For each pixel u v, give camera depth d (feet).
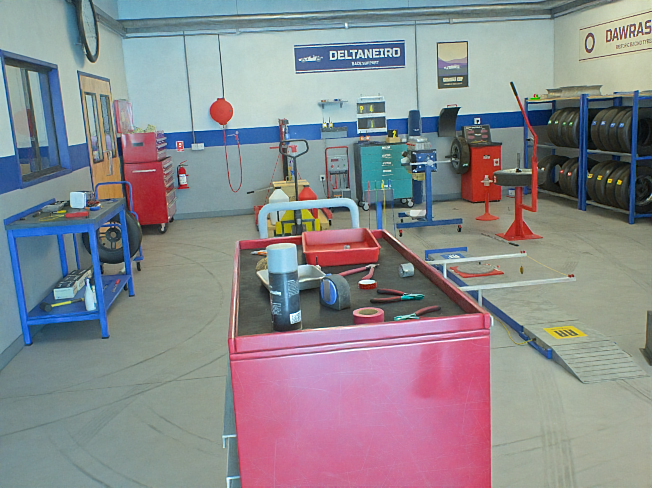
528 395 11.133
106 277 18.669
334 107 32.773
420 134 32.806
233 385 3.804
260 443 3.893
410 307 4.411
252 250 6.578
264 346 3.780
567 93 29.901
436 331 3.894
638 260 19.643
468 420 4.033
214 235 27.997
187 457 9.758
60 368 13.654
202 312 16.999
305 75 32.300
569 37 31.900
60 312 15.426
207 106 32.012
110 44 28.236
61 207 16.735
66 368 13.634
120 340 15.189
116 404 11.744
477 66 33.258
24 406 11.890
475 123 33.650
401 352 3.892
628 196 25.191
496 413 10.559
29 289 15.834
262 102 32.296
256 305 4.669
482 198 32.502
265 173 32.982
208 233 28.568
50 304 16.174
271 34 31.733
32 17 17.778
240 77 31.940
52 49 19.429
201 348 14.344
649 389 11.089
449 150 33.916
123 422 11.022
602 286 17.201
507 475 8.796
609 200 26.174
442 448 4.048
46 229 14.752
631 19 26.746
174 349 14.382
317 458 3.957
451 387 3.976
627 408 10.467
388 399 3.940
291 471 3.953
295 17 30.609
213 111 31.559
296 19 30.697
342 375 3.874
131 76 31.316
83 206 16.571
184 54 31.419
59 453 10.104
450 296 4.572
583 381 11.499
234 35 31.533
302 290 4.991
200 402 11.620
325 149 32.694
